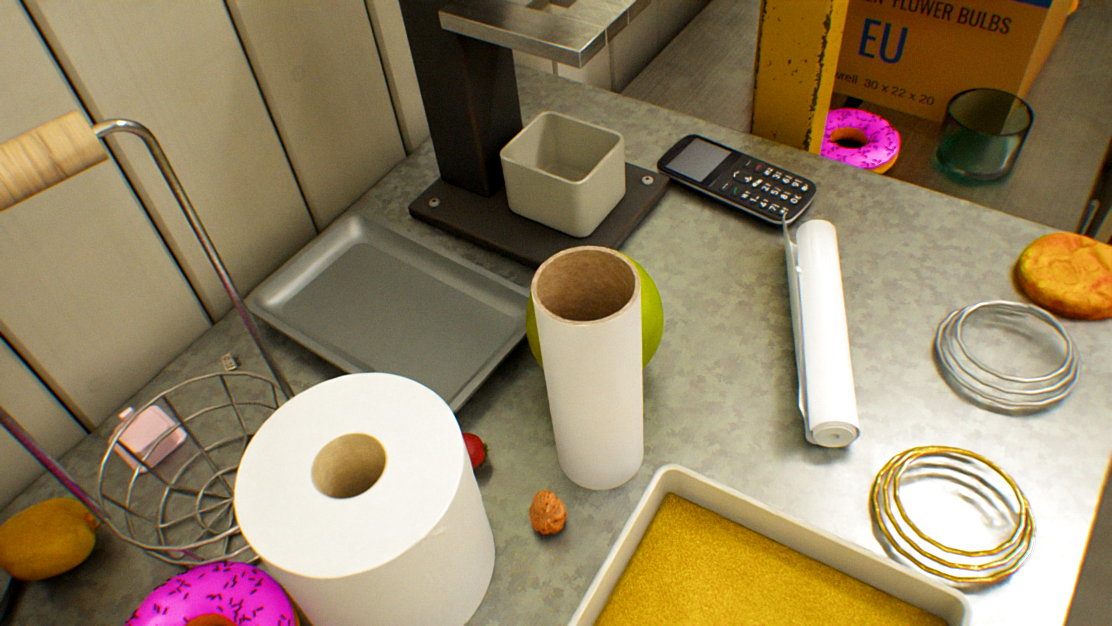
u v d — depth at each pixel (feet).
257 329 1.592
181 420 1.837
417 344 2.047
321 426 1.468
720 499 1.631
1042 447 1.722
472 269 2.128
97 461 1.919
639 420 1.654
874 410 1.818
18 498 1.871
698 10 4.013
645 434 1.832
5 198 1.134
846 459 1.746
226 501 1.803
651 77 3.531
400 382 1.517
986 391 1.824
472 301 2.126
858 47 3.159
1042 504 1.640
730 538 1.616
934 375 1.864
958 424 1.776
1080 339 1.891
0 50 1.518
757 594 1.539
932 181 2.949
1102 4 3.588
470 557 1.494
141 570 1.726
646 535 1.638
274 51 2.029
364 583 1.309
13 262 1.685
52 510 1.686
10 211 1.642
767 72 2.462
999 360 1.874
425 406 1.476
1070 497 1.644
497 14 1.837
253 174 2.116
